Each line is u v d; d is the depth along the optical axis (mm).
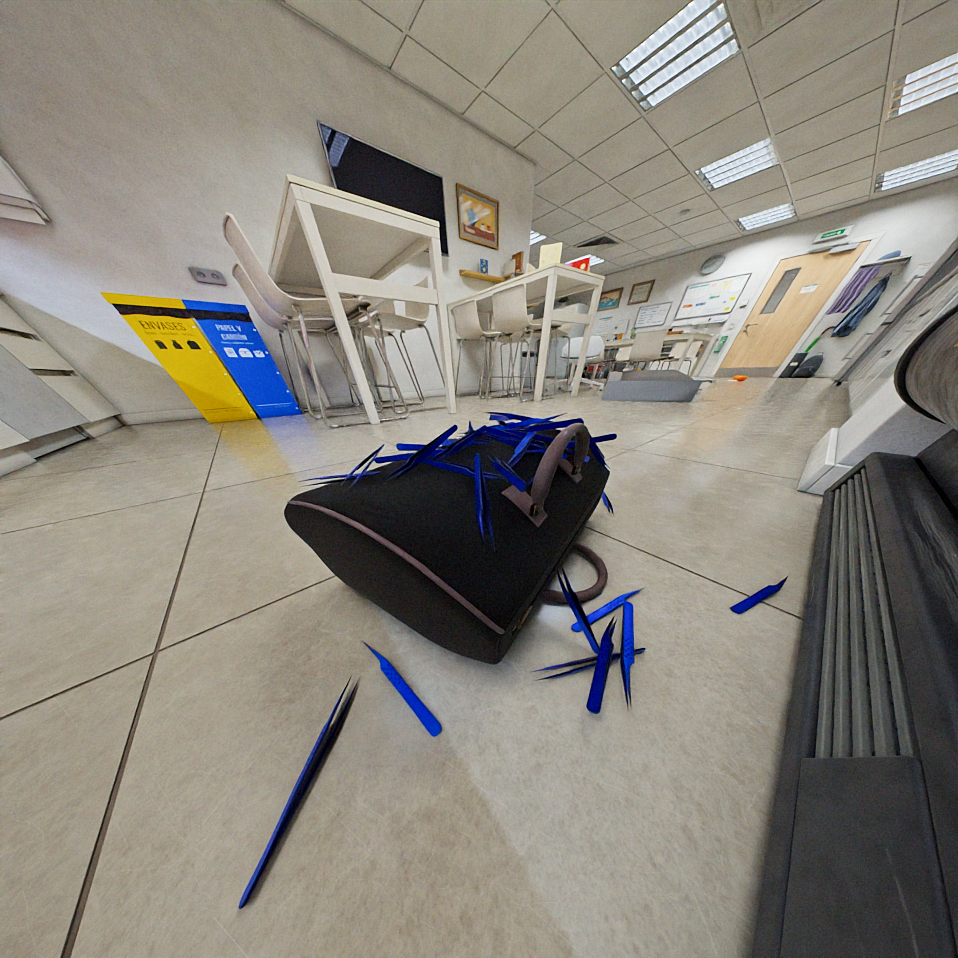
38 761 199
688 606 308
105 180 1286
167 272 1529
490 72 1653
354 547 184
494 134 2088
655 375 1917
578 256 4447
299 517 227
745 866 148
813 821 129
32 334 1357
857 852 108
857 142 2285
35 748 206
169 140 1330
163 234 1457
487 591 175
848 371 2687
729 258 4122
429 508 197
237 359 1617
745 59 1633
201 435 1340
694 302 4633
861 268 3287
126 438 1329
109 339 1529
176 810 174
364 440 1130
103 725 219
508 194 2401
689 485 613
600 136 2139
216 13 1239
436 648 271
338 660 262
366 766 191
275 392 1817
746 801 170
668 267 4669
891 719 141
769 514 487
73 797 181
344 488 231
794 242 3640
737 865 149
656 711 216
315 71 1476
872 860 103
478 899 142
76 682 251
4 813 175
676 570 362
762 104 1923
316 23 1394
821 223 3431
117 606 334
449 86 1726
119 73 1182
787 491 570
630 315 5415
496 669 250
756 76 1728
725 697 223
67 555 437
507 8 1362
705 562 375
